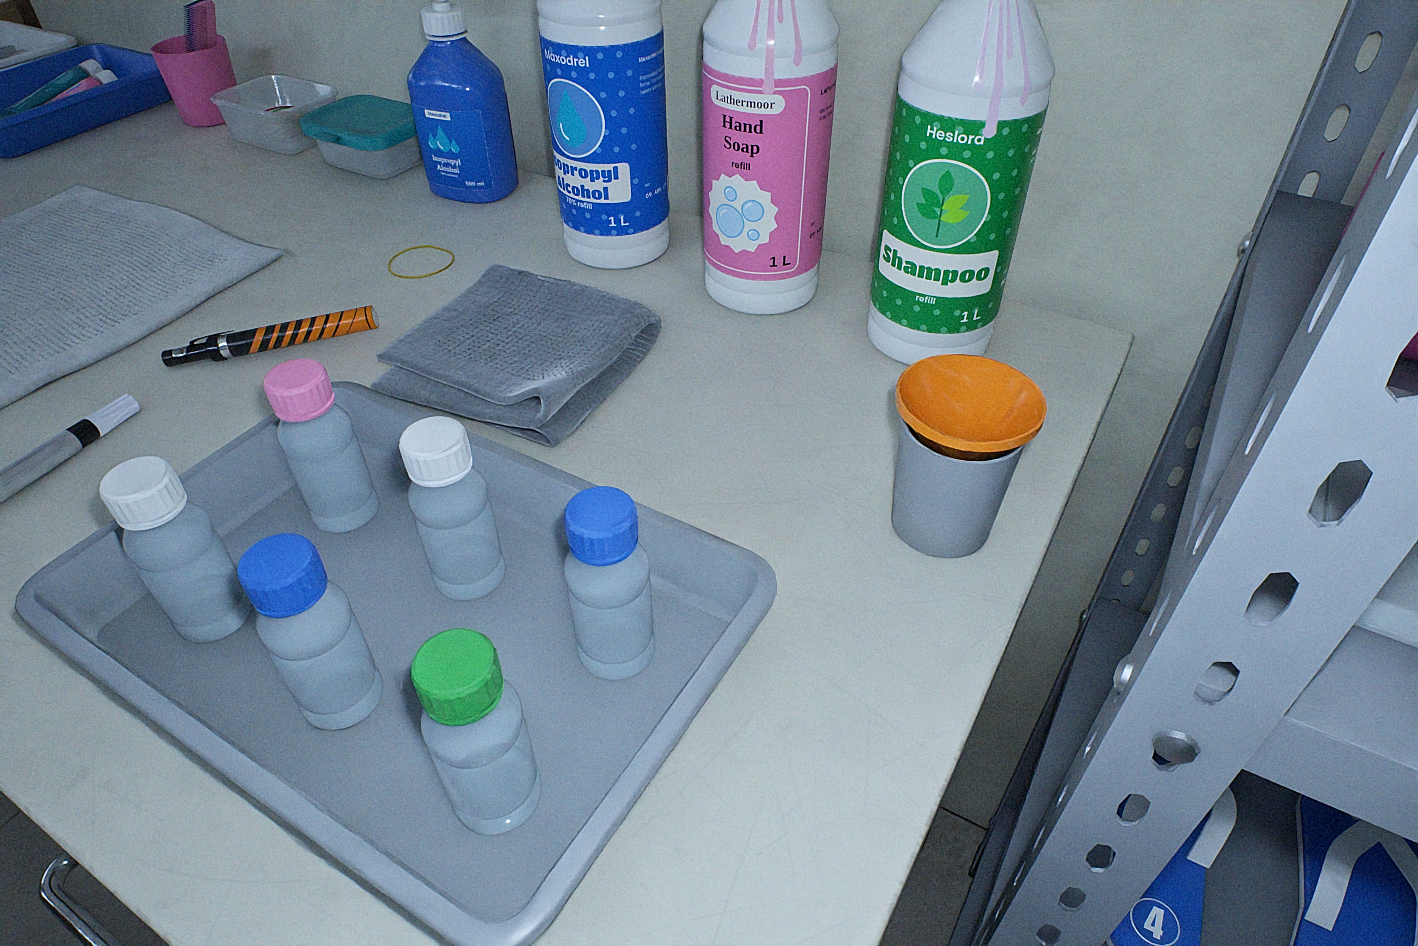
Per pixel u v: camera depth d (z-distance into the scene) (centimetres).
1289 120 51.0
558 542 46.2
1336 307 18.2
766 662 41.0
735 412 54.9
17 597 38.9
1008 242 52.9
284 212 76.2
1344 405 19.1
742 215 58.0
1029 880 36.4
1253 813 61.2
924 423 44.2
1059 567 79.6
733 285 61.8
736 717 38.8
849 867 33.8
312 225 74.3
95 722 38.7
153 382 57.7
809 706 39.2
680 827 35.1
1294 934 54.6
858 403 55.5
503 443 52.8
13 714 38.9
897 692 39.7
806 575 44.9
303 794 35.7
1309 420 19.7
